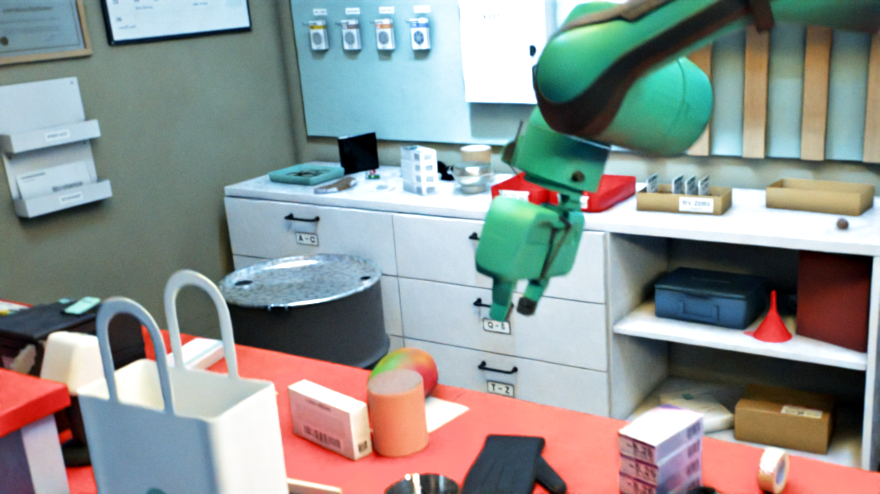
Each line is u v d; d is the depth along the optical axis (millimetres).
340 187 3100
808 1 722
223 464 979
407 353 1531
